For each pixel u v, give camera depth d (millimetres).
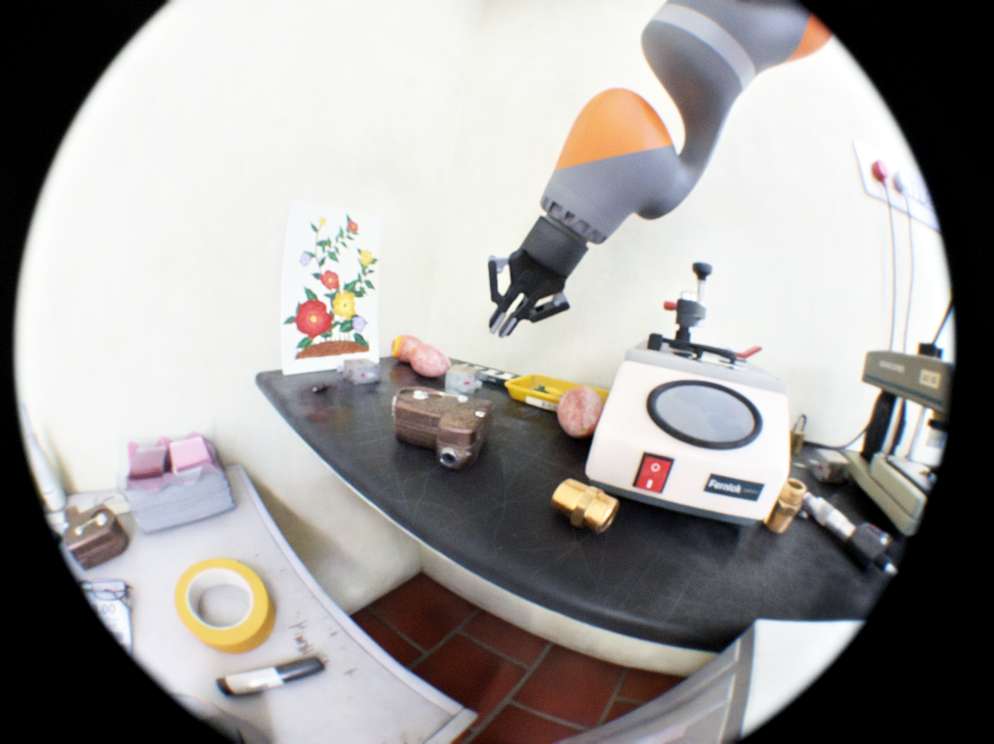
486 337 657
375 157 509
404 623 626
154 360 250
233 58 188
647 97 393
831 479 160
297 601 182
